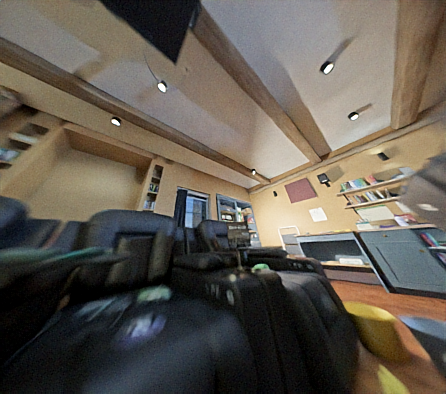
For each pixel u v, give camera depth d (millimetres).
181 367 249
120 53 1156
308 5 961
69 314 469
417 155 1730
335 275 2001
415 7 906
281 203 3045
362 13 1005
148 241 903
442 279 1197
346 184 2091
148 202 1917
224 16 992
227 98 1544
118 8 583
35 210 1502
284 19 1017
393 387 447
